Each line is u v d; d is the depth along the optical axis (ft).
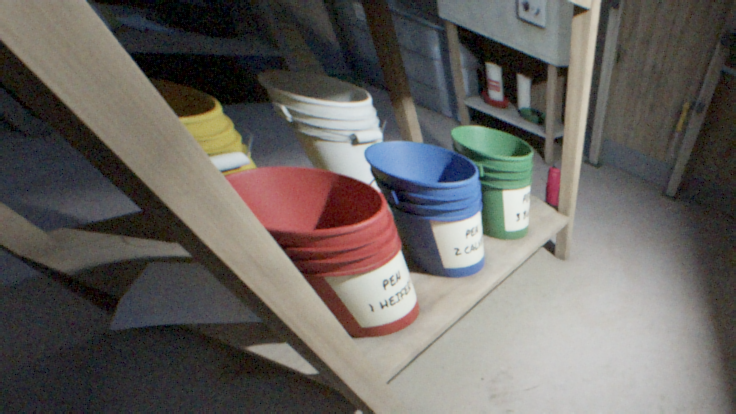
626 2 5.563
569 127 3.071
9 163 2.888
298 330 1.260
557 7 4.670
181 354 2.234
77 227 1.927
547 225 3.543
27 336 2.050
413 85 6.480
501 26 5.044
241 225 0.966
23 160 2.954
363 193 1.752
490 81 6.137
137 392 2.016
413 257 2.450
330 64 6.459
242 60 5.309
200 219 0.878
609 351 3.446
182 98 1.876
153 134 0.748
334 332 1.416
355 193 1.764
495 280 2.682
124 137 0.713
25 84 0.625
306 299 1.241
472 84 6.587
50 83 0.612
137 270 1.852
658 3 5.452
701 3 5.297
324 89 2.579
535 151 6.865
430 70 6.165
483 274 2.688
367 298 1.750
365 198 1.774
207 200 0.876
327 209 1.809
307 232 1.342
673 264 5.195
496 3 4.852
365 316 1.835
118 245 1.924
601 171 7.199
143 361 2.140
